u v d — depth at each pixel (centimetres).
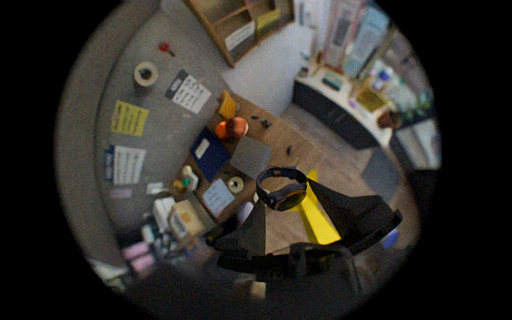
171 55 13.4
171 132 30.4
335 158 88.8
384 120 30.1
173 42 12.1
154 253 28.7
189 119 33.3
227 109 31.7
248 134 34.3
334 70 54.8
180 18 8.3
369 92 31.9
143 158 25.5
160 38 9.1
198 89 27.7
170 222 29.7
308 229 35.4
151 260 25.0
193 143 43.1
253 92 51.7
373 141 45.3
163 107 22.6
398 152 40.5
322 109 78.6
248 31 19.3
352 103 47.2
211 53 22.0
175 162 40.8
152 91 17.0
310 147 26.3
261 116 33.5
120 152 16.6
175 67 17.5
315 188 8.7
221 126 32.2
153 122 22.6
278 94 74.9
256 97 57.1
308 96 79.8
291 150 28.3
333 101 59.6
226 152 34.3
